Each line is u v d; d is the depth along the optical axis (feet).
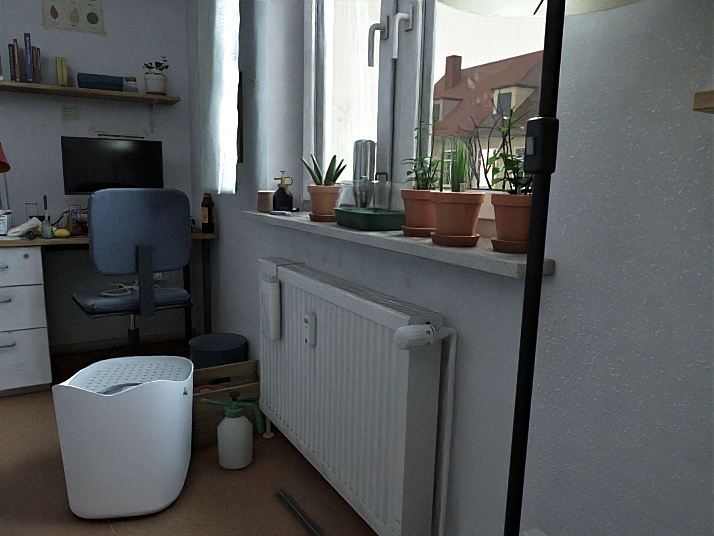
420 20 4.845
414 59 4.916
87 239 7.977
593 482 3.044
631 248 2.748
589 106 2.897
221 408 6.675
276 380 6.170
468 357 3.892
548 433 3.302
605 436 2.956
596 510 3.039
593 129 2.887
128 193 7.075
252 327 8.008
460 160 3.756
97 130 9.587
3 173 8.600
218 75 6.678
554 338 3.213
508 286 3.505
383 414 4.175
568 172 3.044
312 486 5.845
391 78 5.271
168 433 5.158
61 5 8.985
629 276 2.769
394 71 5.281
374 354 4.250
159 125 10.120
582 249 3.001
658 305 2.646
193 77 9.917
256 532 5.060
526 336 2.313
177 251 7.659
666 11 2.507
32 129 9.070
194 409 6.491
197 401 6.495
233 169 7.085
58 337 9.813
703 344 2.473
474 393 3.863
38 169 9.213
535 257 2.246
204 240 9.045
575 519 3.169
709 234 2.417
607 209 2.850
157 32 9.833
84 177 9.020
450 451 3.994
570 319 3.104
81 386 5.592
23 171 9.102
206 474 6.028
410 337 3.542
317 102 6.837
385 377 4.112
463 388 3.964
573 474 3.160
